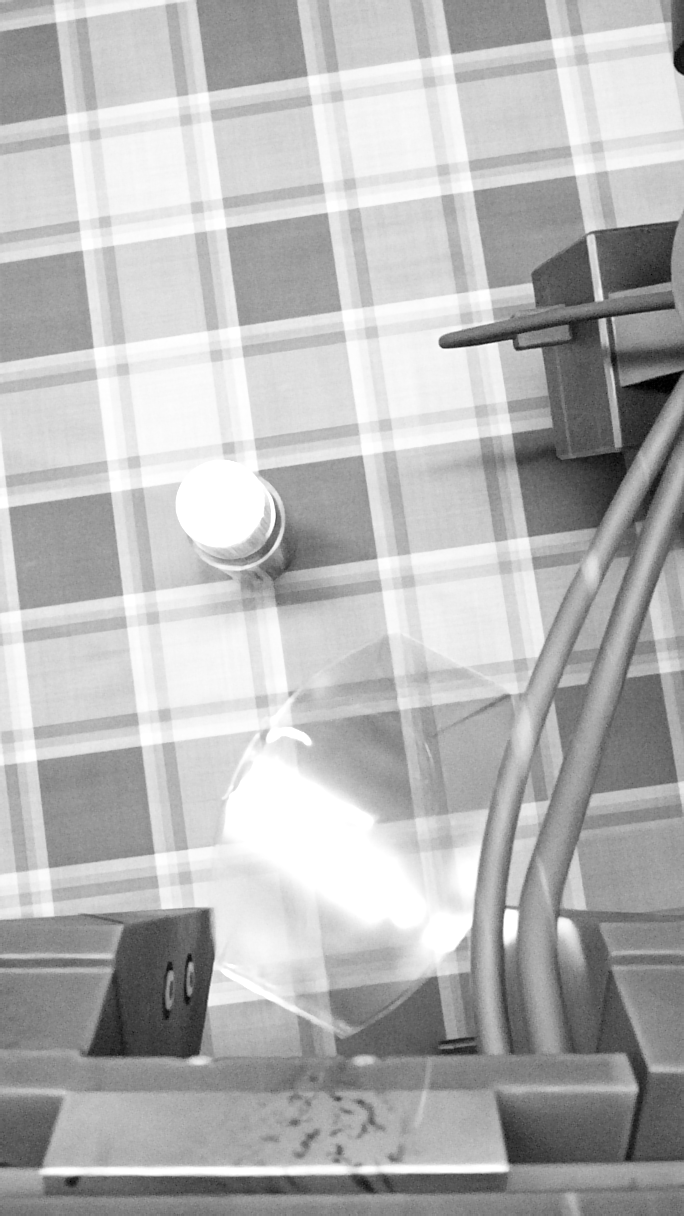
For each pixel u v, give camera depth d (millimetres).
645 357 279
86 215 409
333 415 398
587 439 304
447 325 399
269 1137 83
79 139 412
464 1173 80
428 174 405
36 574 397
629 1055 100
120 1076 88
